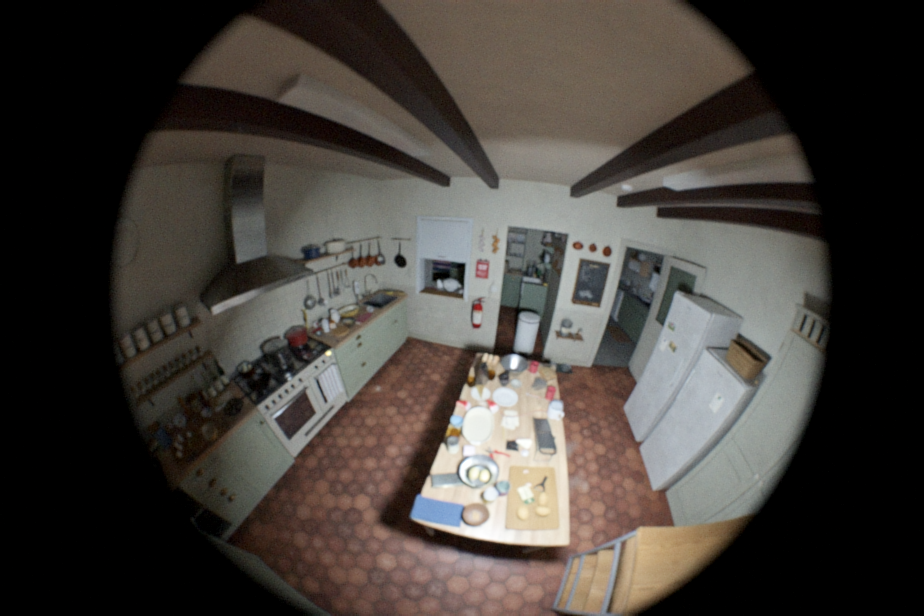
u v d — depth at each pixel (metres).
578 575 0.490
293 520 0.737
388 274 3.571
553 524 0.664
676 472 0.929
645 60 0.256
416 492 1.355
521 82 0.578
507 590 0.539
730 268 1.266
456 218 2.970
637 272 4.611
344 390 2.104
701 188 0.855
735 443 0.547
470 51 0.421
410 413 2.248
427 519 0.715
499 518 0.744
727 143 0.270
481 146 1.412
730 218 0.964
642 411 1.813
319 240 2.145
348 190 2.424
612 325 4.763
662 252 2.399
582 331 3.095
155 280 0.419
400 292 3.371
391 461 1.618
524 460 1.111
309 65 0.344
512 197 2.746
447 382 2.833
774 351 0.576
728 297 1.285
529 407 1.567
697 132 0.349
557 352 3.303
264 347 1.365
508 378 1.781
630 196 1.995
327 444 1.605
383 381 2.694
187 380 0.646
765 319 0.742
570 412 2.333
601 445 1.798
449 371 3.061
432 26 0.301
